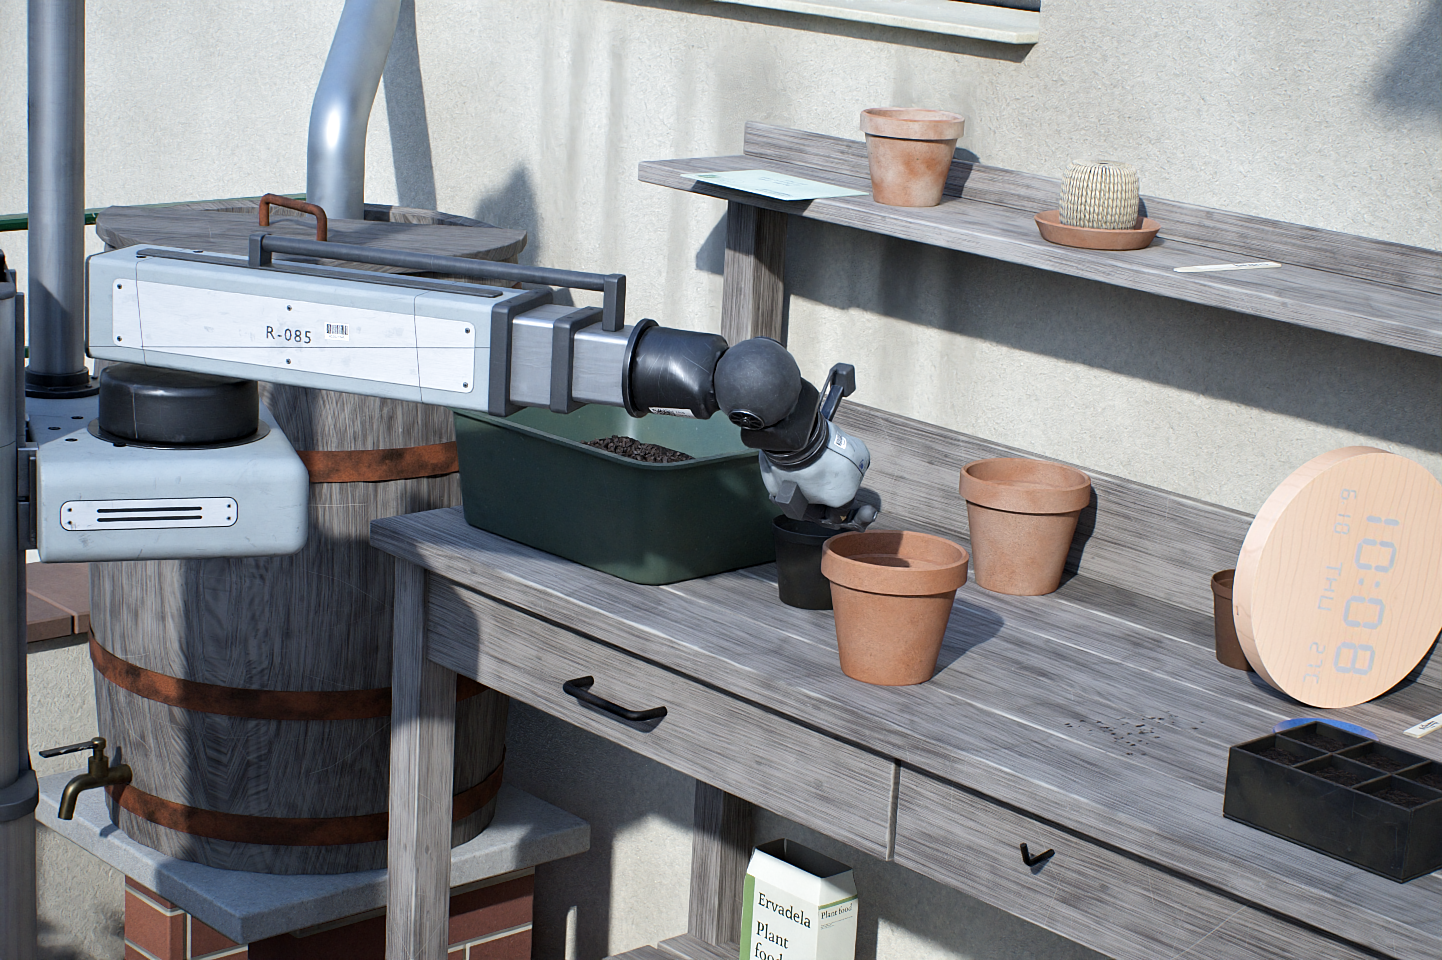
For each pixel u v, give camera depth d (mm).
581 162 3493
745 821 3365
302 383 2423
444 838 3050
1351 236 2615
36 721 3640
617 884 3624
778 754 2580
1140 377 2872
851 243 3158
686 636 2635
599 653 2757
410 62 3730
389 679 3266
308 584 3203
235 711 3242
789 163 3164
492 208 3638
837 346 3196
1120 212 2697
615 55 3419
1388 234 2627
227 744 3260
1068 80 2893
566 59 3489
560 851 3504
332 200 3462
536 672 2836
